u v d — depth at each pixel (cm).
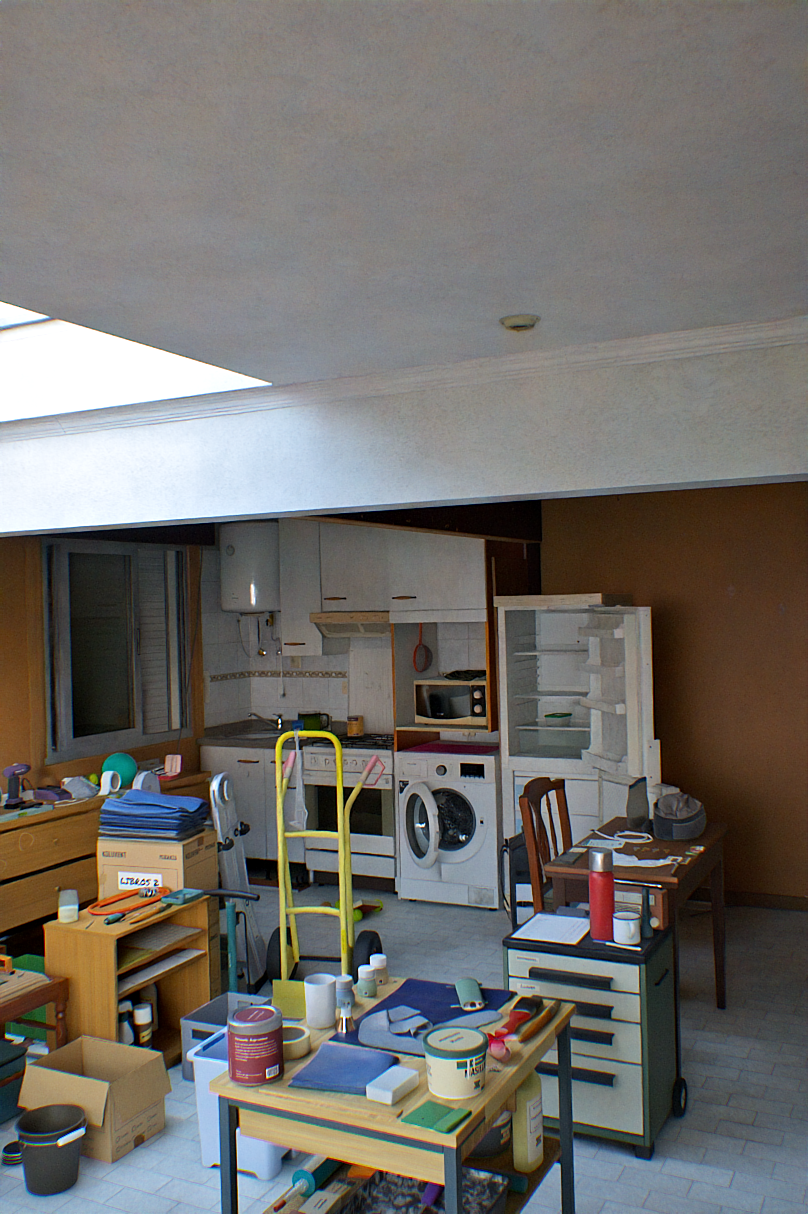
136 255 224.6
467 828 637.2
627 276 248.5
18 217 201.3
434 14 135.5
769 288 261.3
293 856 647.8
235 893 425.3
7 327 411.3
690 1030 419.6
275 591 678.0
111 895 437.6
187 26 136.7
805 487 569.4
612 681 533.0
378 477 351.5
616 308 275.8
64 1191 315.0
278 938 473.1
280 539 675.9
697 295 265.8
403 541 609.1
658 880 363.8
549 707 622.2
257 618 704.8
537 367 324.1
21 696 550.1
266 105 158.9
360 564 650.4
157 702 667.5
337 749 457.5
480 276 245.5
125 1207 305.8
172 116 161.6
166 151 174.0
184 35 138.9
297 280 244.9
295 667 712.7
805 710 571.1
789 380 294.2
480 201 199.4
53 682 590.9
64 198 192.6
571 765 566.8
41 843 500.5
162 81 150.8
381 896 622.9
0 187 186.9
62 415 404.5
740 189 196.8
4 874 480.8
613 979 326.6
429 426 343.0
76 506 410.0
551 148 176.7
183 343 300.3
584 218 209.7
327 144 172.9
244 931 470.1
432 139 172.1
